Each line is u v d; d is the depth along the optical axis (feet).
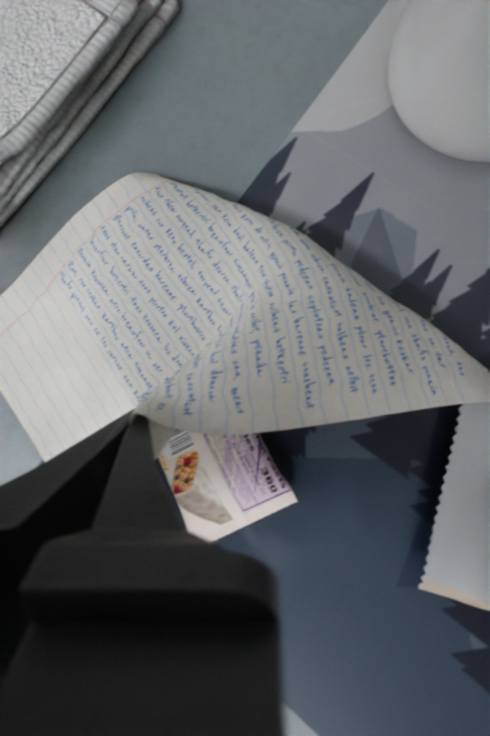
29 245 0.634
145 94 0.639
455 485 0.468
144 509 0.246
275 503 0.496
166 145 0.623
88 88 0.617
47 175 0.645
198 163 0.612
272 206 0.583
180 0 0.651
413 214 0.554
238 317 0.477
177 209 0.540
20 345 0.608
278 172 0.588
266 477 0.489
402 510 0.509
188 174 0.612
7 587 0.226
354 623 0.501
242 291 0.505
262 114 0.607
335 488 0.524
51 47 0.592
